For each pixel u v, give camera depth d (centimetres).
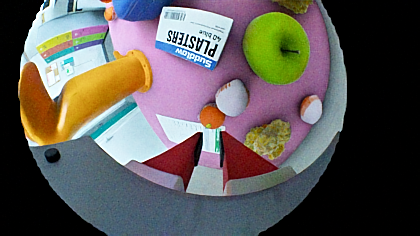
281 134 7.3
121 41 20.7
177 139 29.3
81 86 8.1
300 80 5.9
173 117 23.9
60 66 71.5
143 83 20.6
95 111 10.4
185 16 8.8
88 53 136.9
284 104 8.8
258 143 10.0
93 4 42.5
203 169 37.1
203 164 33.2
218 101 11.2
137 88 19.6
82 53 121.9
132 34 17.5
